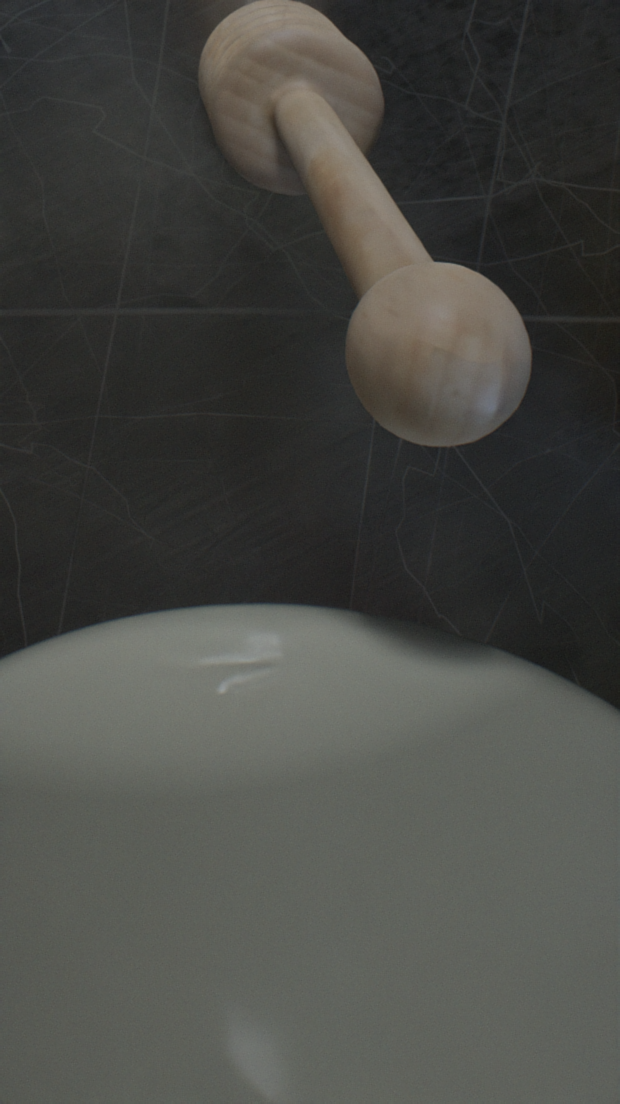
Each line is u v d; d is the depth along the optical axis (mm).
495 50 211
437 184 214
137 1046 93
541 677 116
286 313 216
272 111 184
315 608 120
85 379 216
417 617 224
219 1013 94
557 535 223
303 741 107
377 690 110
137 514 220
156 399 217
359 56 185
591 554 223
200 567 222
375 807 104
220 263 215
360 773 106
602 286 217
